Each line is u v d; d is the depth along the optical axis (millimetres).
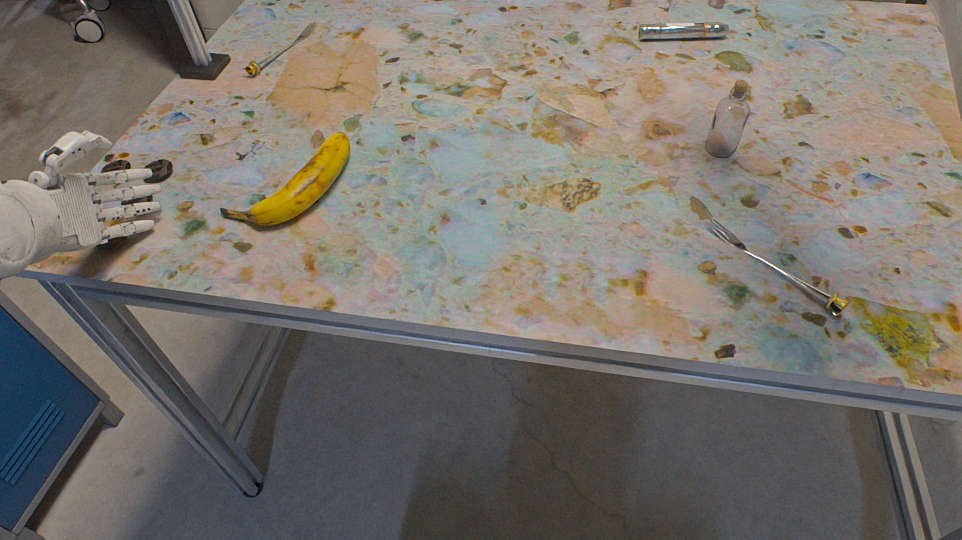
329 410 1413
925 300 623
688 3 1049
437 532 1227
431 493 1279
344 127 850
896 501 1047
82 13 2764
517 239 699
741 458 1305
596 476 1291
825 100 854
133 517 1265
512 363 1479
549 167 779
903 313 614
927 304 620
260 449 1356
